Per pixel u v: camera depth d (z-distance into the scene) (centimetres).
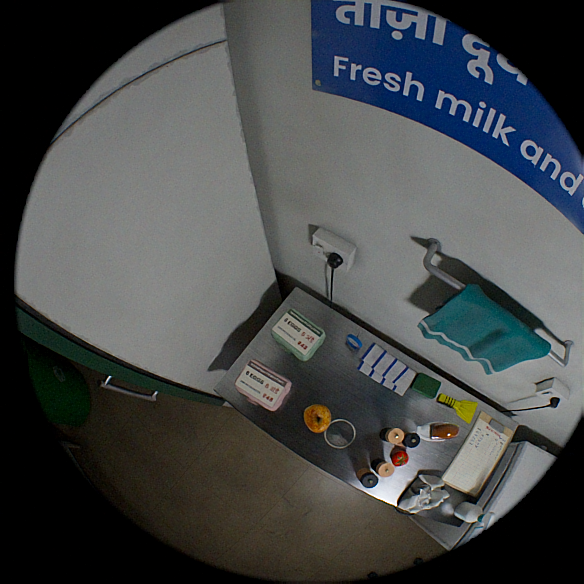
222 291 80.4
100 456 129.0
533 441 86.0
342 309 106.3
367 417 82.0
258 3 24.6
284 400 85.2
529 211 30.8
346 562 101.9
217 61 33.0
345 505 127.6
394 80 29.2
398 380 86.5
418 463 72.7
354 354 92.5
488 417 77.5
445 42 19.2
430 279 60.6
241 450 146.3
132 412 152.4
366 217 58.7
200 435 149.5
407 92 29.8
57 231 25.9
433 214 46.1
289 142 53.5
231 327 97.8
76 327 36.4
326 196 61.3
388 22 20.8
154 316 58.0
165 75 27.3
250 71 40.8
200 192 51.9
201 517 118.1
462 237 45.3
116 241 38.8
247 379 81.5
